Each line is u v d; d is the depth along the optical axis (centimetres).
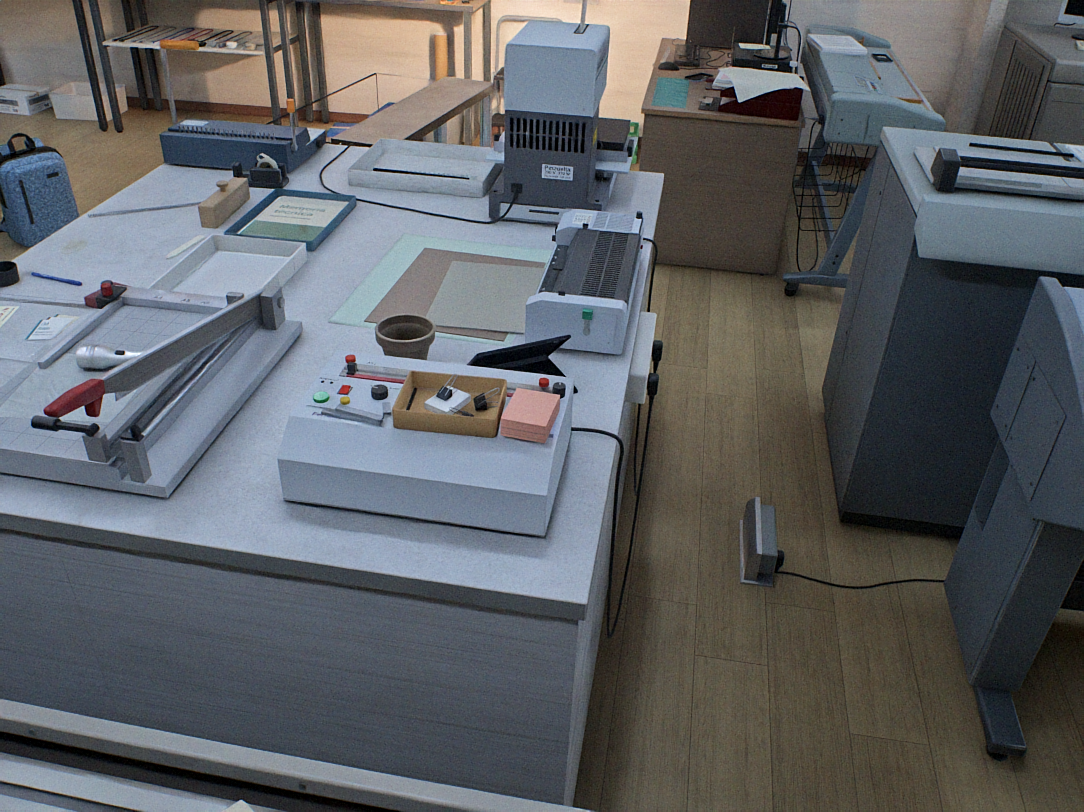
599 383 177.8
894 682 231.5
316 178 267.6
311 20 581.3
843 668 235.0
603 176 255.8
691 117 397.2
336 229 236.5
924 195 223.5
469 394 144.1
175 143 269.1
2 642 161.3
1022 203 227.7
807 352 372.4
